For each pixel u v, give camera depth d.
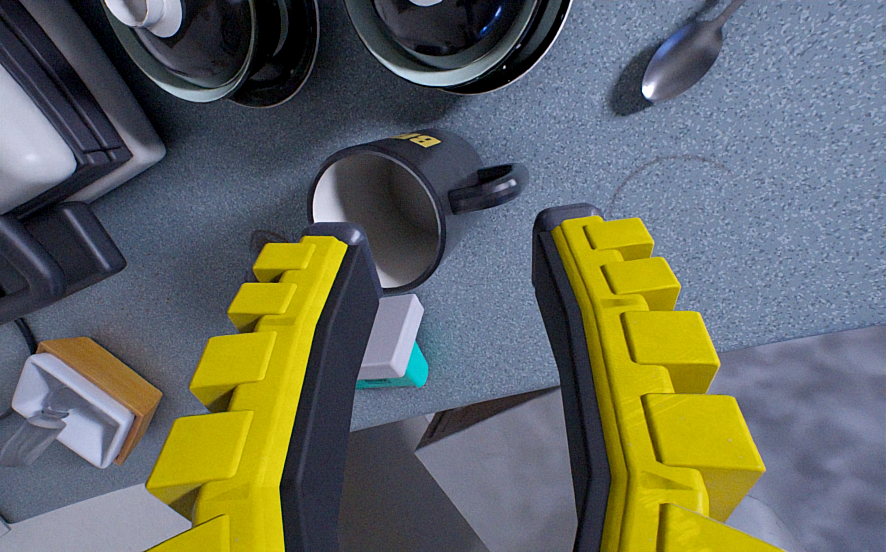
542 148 0.305
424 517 1.407
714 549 0.053
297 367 0.076
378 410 0.439
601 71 0.279
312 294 0.087
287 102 0.355
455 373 0.394
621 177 0.295
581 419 0.067
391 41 0.241
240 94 0.342
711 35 0.252
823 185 0.264
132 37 0.299
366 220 0.312
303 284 0.088
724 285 0.298
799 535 0.450
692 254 0.298
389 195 0.342
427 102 0.319
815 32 0.244
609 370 0.070
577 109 0.290
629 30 0.267
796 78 0.252
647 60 0.269
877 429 0.396
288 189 0.384
